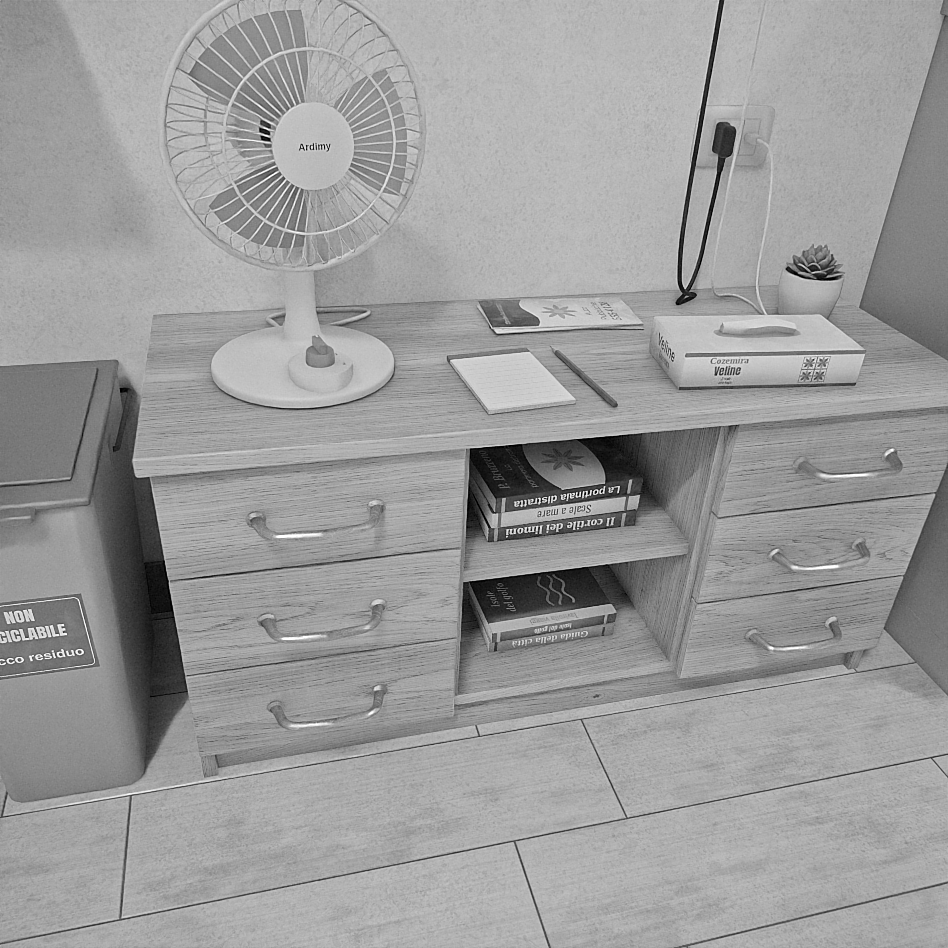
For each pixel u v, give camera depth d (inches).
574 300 49.05
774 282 53.70
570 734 48.05
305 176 32.84
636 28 43.81
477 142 44.81
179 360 40.60
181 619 38.01
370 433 35.55
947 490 50.34
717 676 51.31
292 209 33.43
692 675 48.70
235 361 38.75
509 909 39.25
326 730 43.80
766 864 41.77
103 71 39.08
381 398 38.24
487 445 36.65
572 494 44.01
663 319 42.76
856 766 47.06
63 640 37.77
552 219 47.99
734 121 47.29
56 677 38.83
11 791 42.12
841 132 49.56
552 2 42.21
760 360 40.06
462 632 50.14
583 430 37.48
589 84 44.68
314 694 42.31
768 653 49.36
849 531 45.71
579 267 49.91
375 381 38.43
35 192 40.95
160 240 43.46
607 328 46.16
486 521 44.22
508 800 44.20
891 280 53.10
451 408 37.74
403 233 46.33
